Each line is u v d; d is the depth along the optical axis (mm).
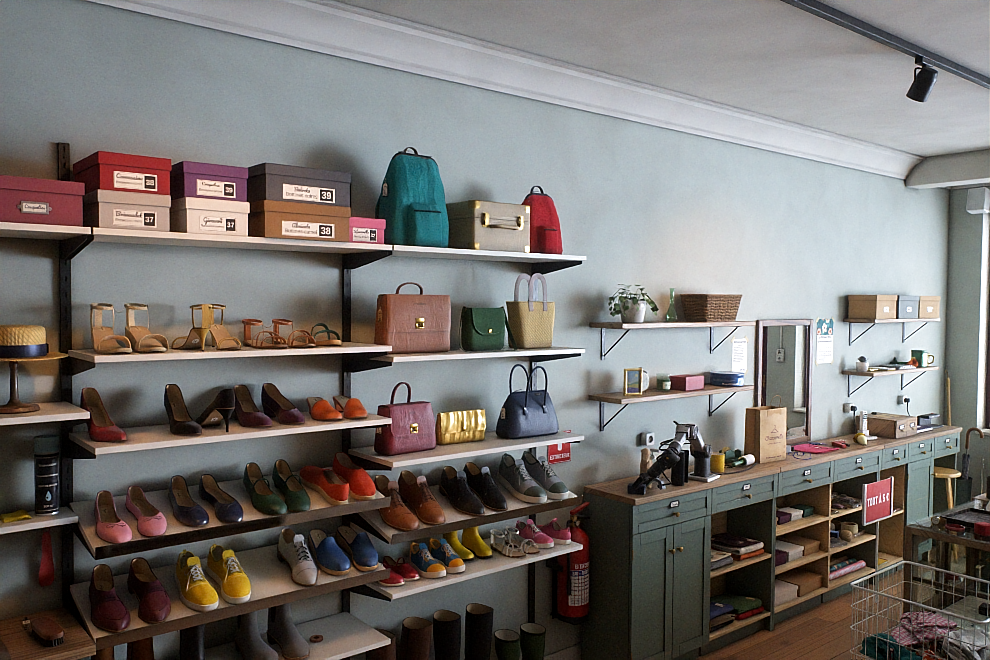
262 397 2897
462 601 3583
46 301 2516
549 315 3542
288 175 2615
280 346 2666
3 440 2457
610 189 4093
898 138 5315
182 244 2684
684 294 4391
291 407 2870
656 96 4122
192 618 2493
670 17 3081
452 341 3501
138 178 2352
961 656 2825
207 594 2555
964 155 5788
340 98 3126
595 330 4059
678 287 4461
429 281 3415
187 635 2533
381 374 3282
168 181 2405
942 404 6654
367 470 3256
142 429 2628
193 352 2473
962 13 3025
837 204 5500
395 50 3224
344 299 3150
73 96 2545
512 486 3489
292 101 3003
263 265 2953
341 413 3028
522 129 3712
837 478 4908
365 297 3224
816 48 3446
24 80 2461
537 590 3867
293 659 2751
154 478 2737
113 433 2391
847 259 5609
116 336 2398
